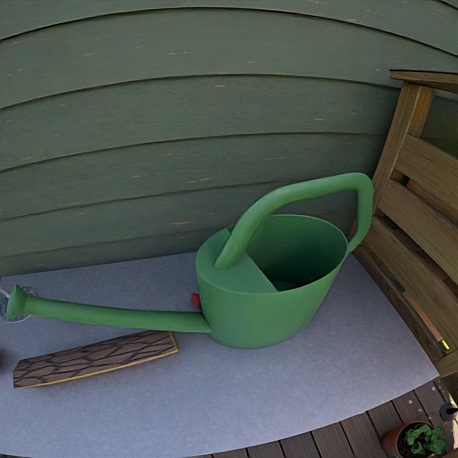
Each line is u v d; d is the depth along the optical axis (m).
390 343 0.384
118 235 0.537
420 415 0.833
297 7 0.268
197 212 0.541
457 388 0.877
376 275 0.569
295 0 0.259
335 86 0.386
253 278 0.279
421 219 0.413
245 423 0.295
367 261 0.598
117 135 0.379
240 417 0.303
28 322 0.417
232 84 0.359
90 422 0.282
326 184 0.260
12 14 0.189
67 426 0.270
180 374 0.359
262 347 0.398
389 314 0.433
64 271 0.530
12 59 0.241
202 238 0.605
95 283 0.505
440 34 0.302
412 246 0.481
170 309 0.460
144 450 0.256
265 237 0.405
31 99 0.293
